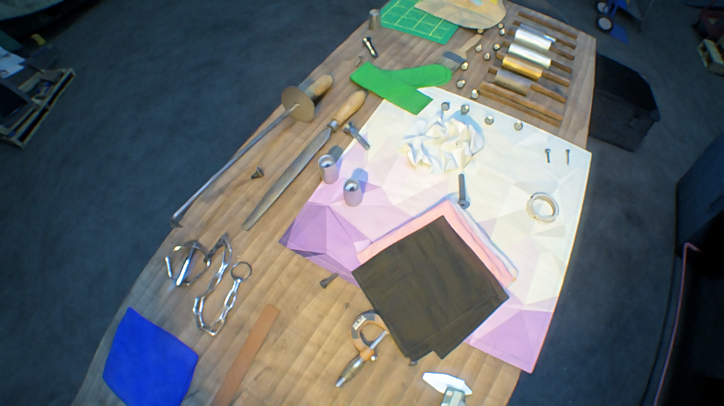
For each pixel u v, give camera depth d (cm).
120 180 169.0
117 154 179.1
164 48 233.4
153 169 171.6
